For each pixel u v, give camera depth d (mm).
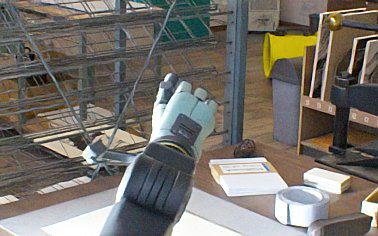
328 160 2227
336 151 2335
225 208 1702
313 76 4635
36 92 4808
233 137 2252
